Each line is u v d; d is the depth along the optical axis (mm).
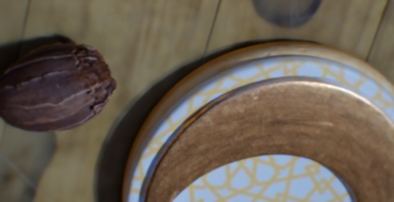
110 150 238
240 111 224
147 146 227
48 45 222
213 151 227
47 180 239
